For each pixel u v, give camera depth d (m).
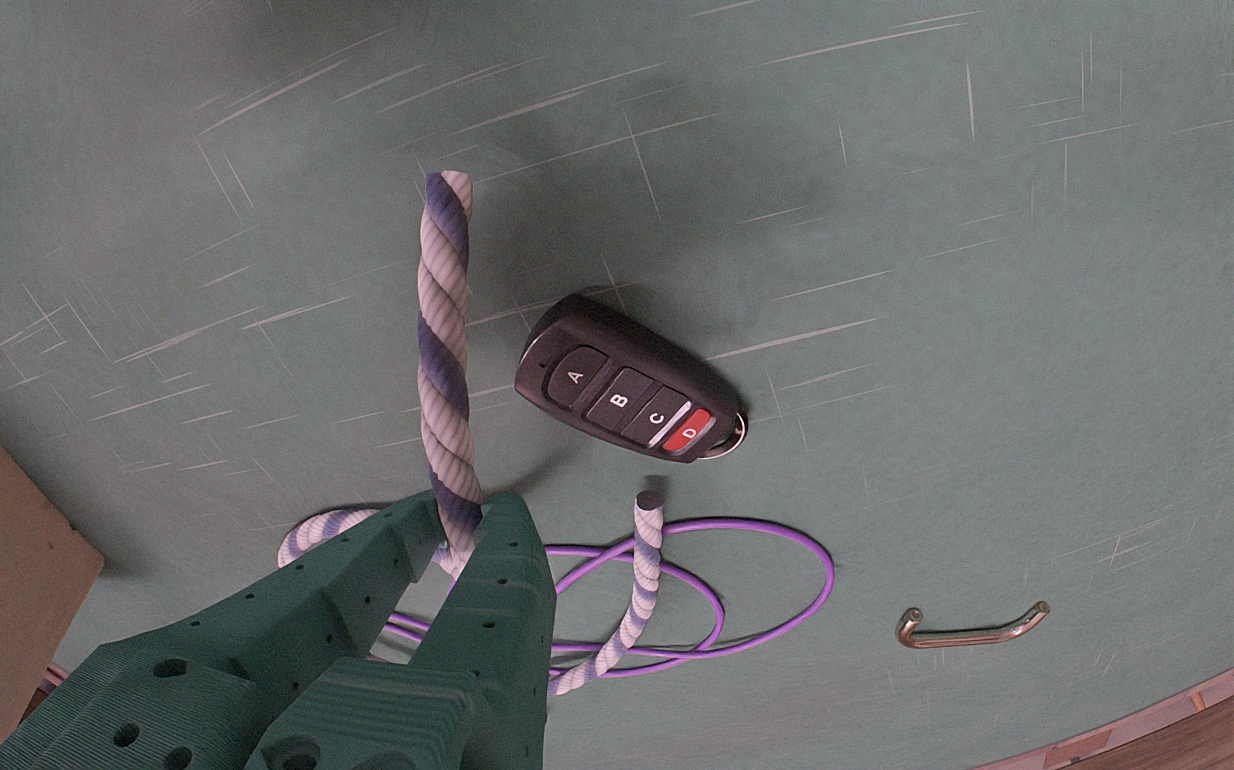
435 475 0.103
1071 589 0.282
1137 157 0.152
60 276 0.126
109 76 0.102
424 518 0.105
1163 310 0.183
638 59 0.126
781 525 0.217
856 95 0.136
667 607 0.241
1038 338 0.182
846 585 0.246
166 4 0.098
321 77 0.116
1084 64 0.136
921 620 0.260
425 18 0.114
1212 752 0.439
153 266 0.132
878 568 0.241
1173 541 0.275
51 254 0.122
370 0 0.109
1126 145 0.149
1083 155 0.150
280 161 0.124
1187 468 0.238
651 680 0.281
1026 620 0.285
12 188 0.108
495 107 0.127
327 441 0.173
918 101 0.138
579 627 0.245
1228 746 0.437
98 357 0.144
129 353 0.145
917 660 0.302
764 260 0.156
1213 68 0.139
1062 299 0.175
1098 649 0.344
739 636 0.261
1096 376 0.195
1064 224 0.161
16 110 0.098
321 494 0.186
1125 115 0.144
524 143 0.132
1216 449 0.234
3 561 0.144
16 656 0.135
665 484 0.198
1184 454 0.231
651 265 0.153
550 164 0.136
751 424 0.187
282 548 0.191
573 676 0.243
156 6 0.098
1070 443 0.213
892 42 0.130
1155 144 0.150
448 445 0.101
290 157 0.124
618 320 0.155
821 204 0.150
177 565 0.207
